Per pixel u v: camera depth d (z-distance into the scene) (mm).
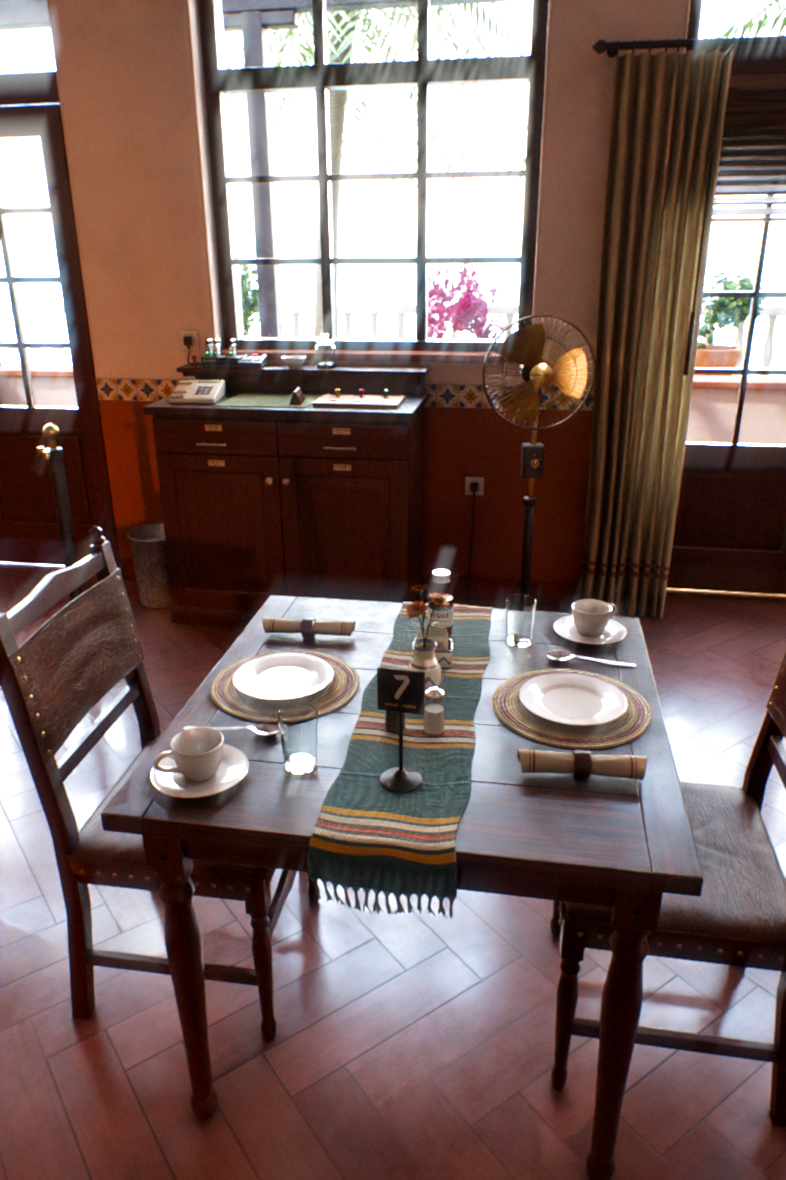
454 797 1345
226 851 1374
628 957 1299
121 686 3259
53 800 1632
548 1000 1888
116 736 2926
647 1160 1554
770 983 1925
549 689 1646
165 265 3714
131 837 1704
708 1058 1749
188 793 1342
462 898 2186
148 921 2120
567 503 3796
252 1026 1832
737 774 2684
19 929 2098
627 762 1369
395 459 3362
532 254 3543
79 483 4285
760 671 3327
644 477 3568
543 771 1385
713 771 2701
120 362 3913
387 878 1254
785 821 2464
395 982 1938
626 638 1883
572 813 1307
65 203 3777
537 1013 1856
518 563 3941
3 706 3124
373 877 1261
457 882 1317
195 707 1618
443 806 1324
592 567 3767
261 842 1282
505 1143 1587
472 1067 1735
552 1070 1681
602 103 3205
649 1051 1766
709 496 3910
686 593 4063
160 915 2139
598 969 1967
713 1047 1581
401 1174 1535
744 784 1838
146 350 3871
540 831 1268
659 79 3044
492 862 1222
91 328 3876
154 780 1371
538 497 3809
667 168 3157
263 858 1366
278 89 3498
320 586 3605
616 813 1306
